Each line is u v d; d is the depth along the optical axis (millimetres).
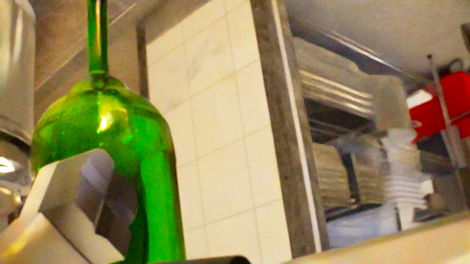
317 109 2272
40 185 110
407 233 53
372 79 2294
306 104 2234
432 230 52
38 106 2601
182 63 1834
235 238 1545
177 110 1813
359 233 2395
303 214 1406
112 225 109
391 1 2145
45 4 364
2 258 96
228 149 1620
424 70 2821
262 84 1565
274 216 1460
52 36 403
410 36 2446
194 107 1755
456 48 2615
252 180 1535
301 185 1440
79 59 2249
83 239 107
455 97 2689
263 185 1504
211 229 1617
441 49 2608
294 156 1461
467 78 2706
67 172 109
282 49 1596
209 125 1693
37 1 358
